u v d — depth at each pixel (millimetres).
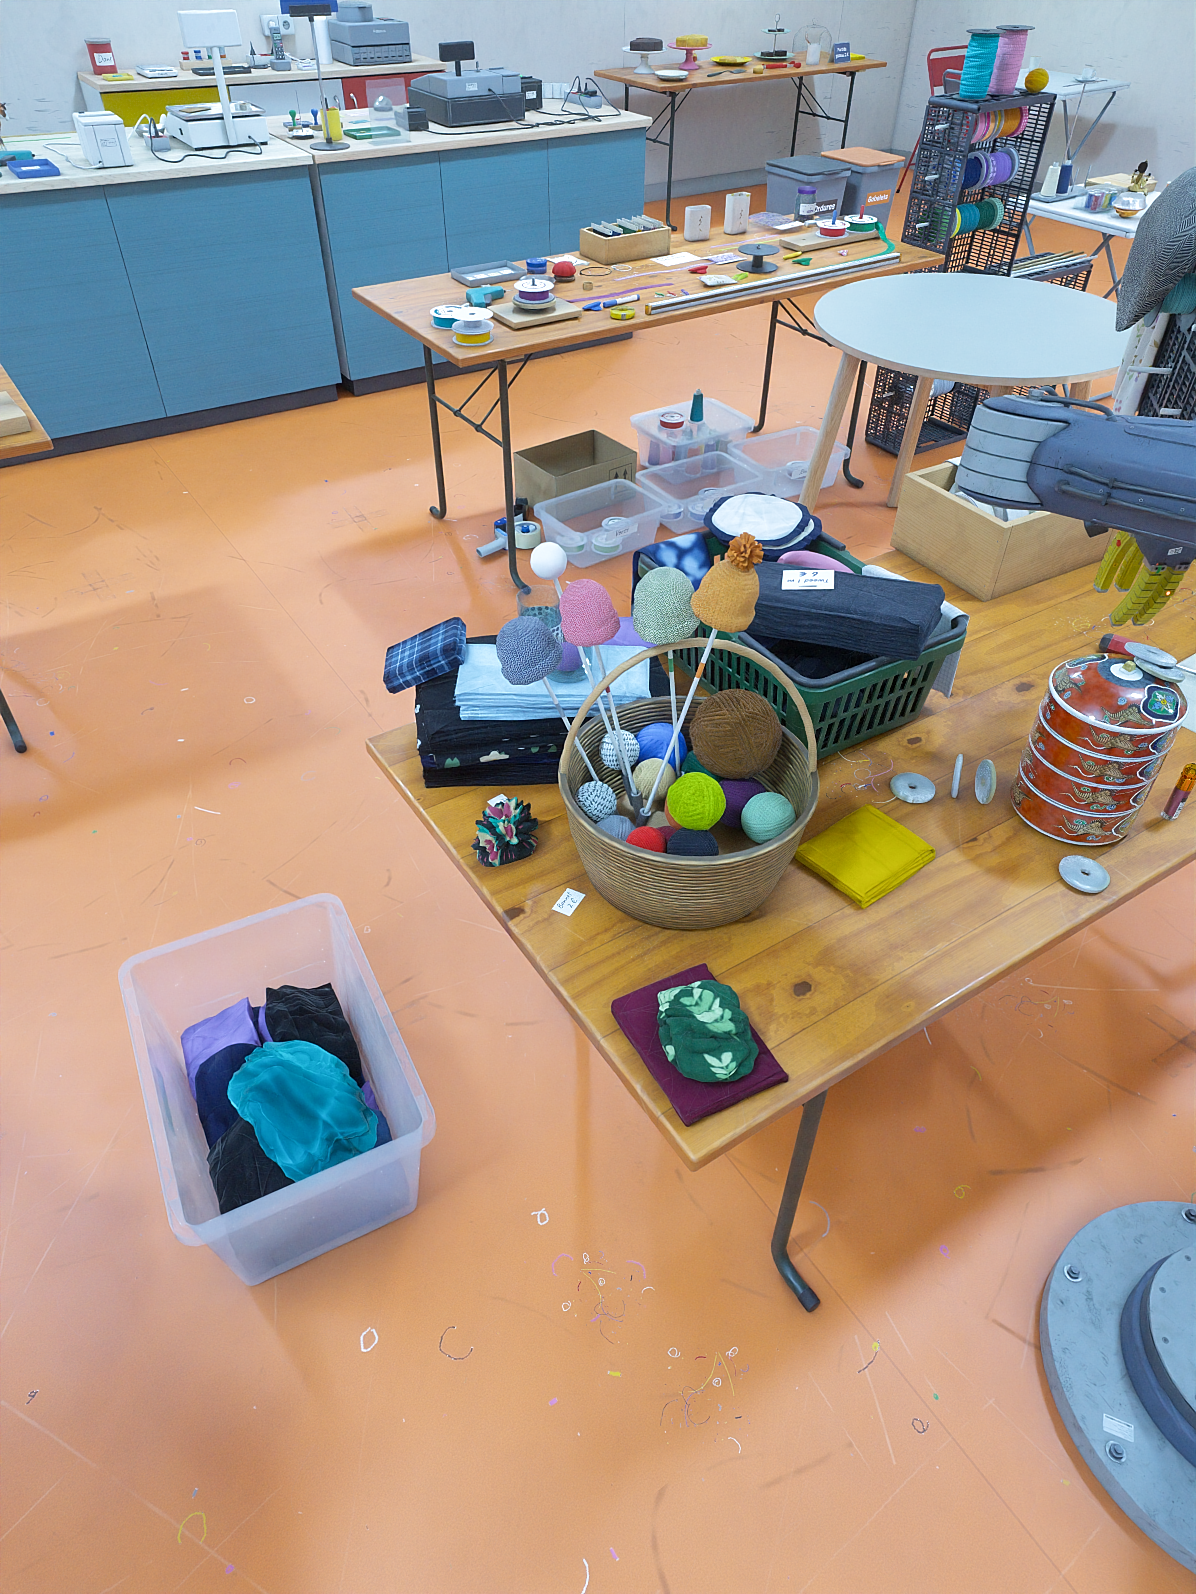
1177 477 966
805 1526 1450
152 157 3813
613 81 6675
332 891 2335
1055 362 2716
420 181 4180
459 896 2326
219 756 2691
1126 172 6764
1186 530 982
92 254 3721
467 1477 1490
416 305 3048
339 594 3303
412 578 3382
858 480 3895
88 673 2963
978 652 1705
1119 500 994
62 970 2164
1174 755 1507
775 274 3307
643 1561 1419
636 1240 1743
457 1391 1571
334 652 3056
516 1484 1484
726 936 1242
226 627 3151
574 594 1080
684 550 1632
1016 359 2733
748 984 1189
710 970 1203
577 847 1247
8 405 2356
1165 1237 1711
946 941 1240
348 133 4151
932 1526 1453
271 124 4324
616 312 2960
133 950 2205
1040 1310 1664
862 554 3523
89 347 3873
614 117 4541
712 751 1243
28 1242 1739
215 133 3906
